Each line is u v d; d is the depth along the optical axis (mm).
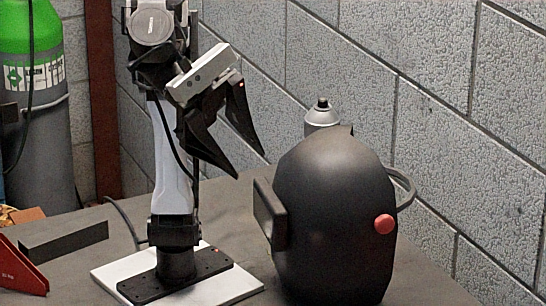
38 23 3115
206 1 2960
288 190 1828
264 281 1978
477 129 2006
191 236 1868
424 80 2122
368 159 1813
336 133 1865
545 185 1861
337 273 1849
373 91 2297
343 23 2347
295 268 1870
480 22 1930
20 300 1922
